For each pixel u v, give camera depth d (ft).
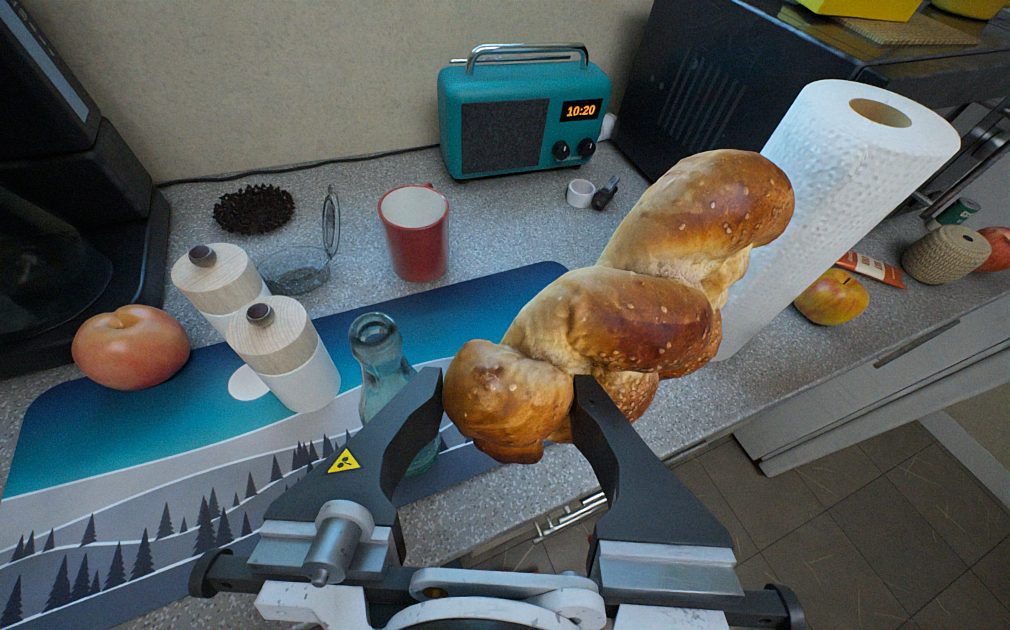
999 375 2.381
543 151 2.064
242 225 1.710
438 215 1.643
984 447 4.472
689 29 1.762
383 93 2.001
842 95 0.991
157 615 0.972
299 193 1.940
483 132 1.858
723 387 1.520
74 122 1.266
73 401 1.239
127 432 1.201
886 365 2.914
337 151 2.135
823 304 1.630
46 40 1.242
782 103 1.491
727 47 1.627
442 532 1.138
